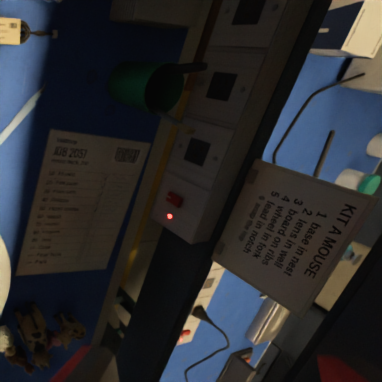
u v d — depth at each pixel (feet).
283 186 1.399
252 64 1.323
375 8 1.925
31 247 1.958
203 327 3.463
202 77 1.527
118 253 2.295
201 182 1.548
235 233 1.595
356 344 1.130
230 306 3.493
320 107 2.599
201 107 1.536
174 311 1.892
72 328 2.172
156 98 1.631
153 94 1.654
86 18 1.501
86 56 1.579
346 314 1.152
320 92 2.452
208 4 1.721
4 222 1.812
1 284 1.858
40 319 1.997
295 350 8.377
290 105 2.447
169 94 1.574
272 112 1.412
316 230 1.298
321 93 2.527
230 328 3.731
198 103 1.550
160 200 1.783
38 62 1.503
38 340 1.996
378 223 6.908
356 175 3.069
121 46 1.627
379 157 3.133
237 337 3.915
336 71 2.482
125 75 1.560
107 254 2.247
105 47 1.597
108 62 1.637
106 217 2.091
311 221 1.312
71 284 2.246
